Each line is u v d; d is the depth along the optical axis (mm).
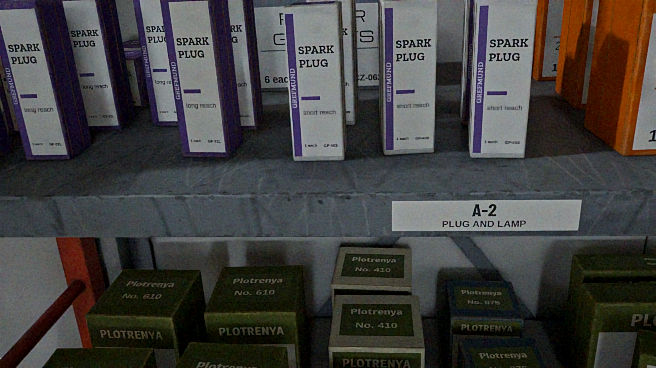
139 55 574
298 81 378
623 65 373
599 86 411
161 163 411
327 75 375
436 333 852
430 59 378
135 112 559
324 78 376
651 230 334
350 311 683
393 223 346
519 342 669
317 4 368
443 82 619
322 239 870
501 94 370
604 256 746
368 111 520
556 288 866
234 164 401
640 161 369
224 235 361
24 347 728
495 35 357
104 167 409
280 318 640
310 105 384
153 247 902
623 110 375
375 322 660
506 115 374
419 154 402
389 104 390
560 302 874
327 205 347
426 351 815
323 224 352
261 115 500
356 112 488
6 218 371
